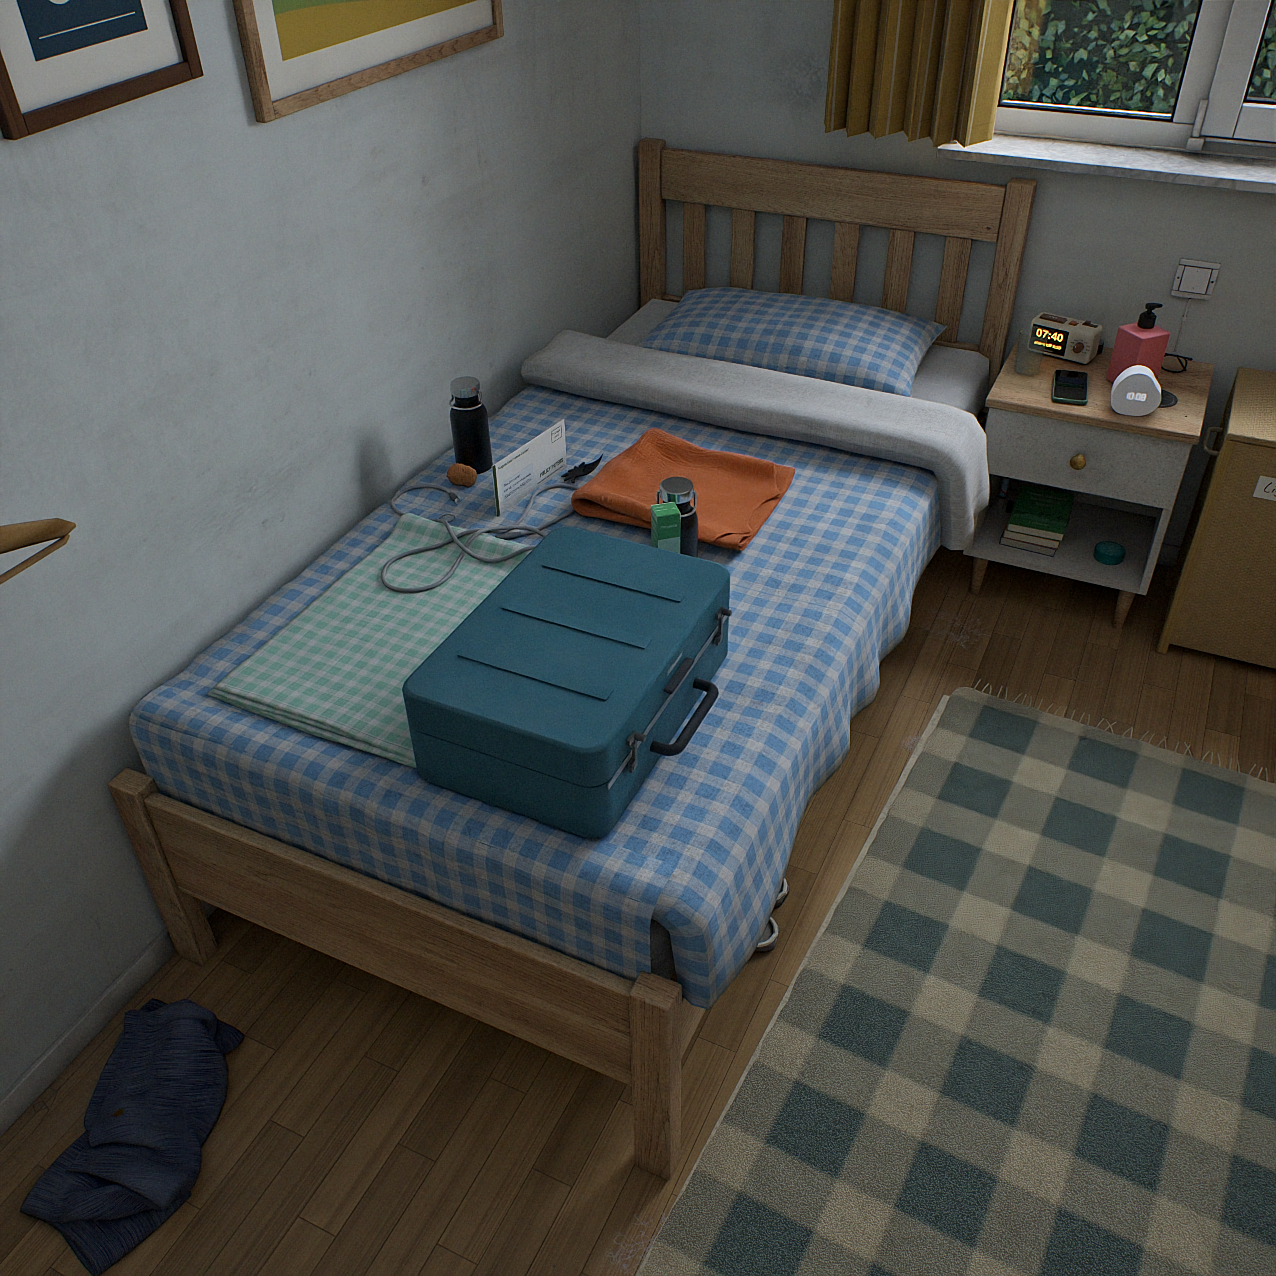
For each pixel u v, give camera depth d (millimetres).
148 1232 1720
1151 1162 1772
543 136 2578
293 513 2129
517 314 2670
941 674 2698
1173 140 2593
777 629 1928
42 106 1469
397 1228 1724
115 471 1734
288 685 1821
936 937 2108
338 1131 1846
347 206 2050
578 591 1730
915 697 2637
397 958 1770
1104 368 2677
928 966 2060
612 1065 1665
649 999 1514
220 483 1939
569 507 2240
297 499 2129
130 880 1985
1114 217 2623
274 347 1974
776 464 2298
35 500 1620
